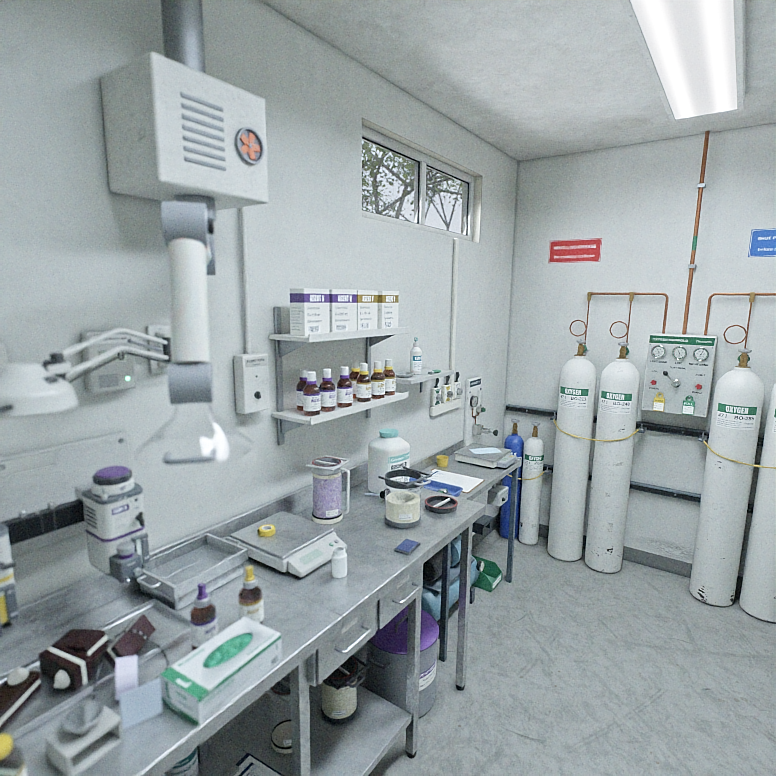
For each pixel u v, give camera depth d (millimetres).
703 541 2944
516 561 3423
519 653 2533
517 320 3655
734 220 2850
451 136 2720
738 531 2847
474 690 2290
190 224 1018
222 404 1690
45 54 1172
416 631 1848
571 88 2279
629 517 3404
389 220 2432
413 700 1897
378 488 2204
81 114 1247
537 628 2727
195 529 1657
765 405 2889
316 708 1931
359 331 1923
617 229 3197
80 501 1258
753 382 2708
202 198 1346
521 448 3620
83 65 1239
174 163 1209
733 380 2750
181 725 1015
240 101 1340
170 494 1567
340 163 2030
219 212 1598
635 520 3384
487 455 2940
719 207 2881
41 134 1183
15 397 860
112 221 1336
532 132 2883
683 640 2644
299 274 1913
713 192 2887
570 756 1964
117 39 1296
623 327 3258
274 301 1826
